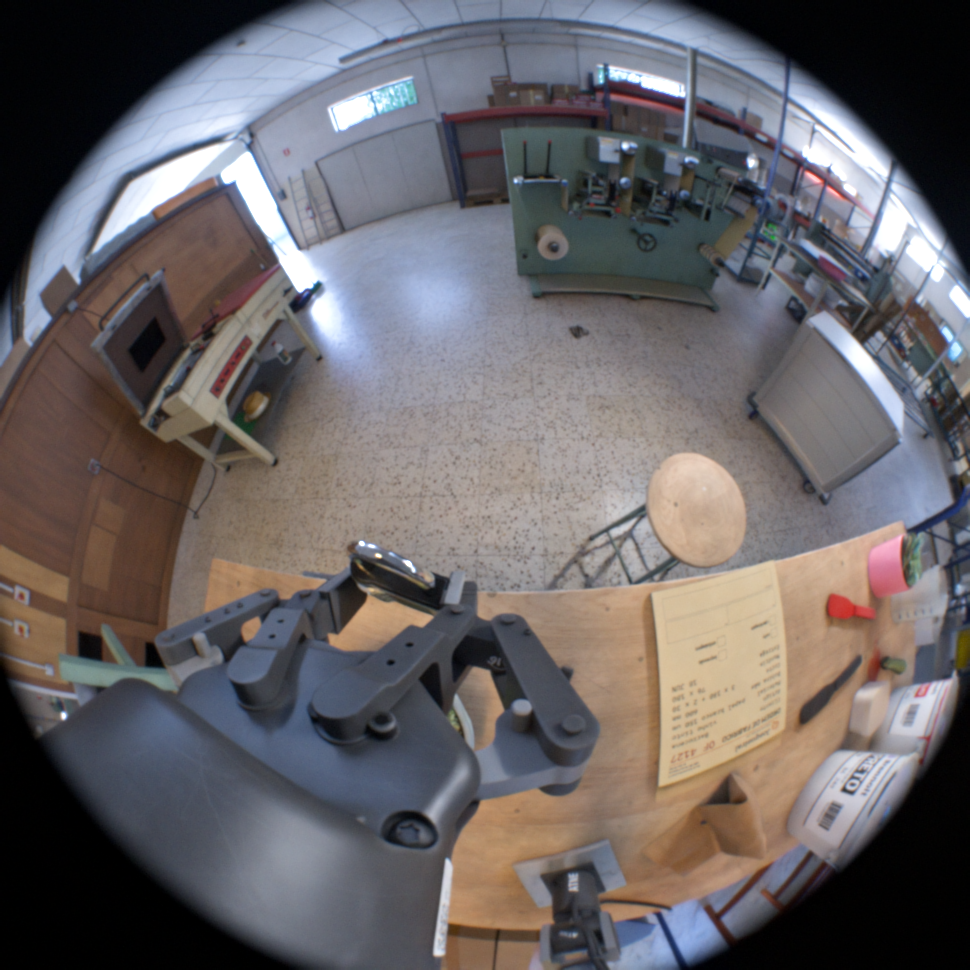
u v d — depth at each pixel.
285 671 0.054
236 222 1.556
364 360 2.013
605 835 0.183
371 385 1.867
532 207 1.573
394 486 1.497
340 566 1.345
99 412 0.753
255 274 2.162
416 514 1.414
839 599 0.239
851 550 0.268
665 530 0.634
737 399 1.461
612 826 0.190
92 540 0.695
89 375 0.584
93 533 0.713
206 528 1.588
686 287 1.950
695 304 1.933
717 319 1.828
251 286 1.277
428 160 3.475
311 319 2.586
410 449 1.583
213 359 1.052
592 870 0.141
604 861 0.149
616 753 0.249
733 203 1.013
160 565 1.351
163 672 0.264
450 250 2.823
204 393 1.031
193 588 1.383
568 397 1.598
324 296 2.832
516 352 1.809
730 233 1.256
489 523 1.348
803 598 0.272
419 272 2.618
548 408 1.581
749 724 0.211
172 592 1.387
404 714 0.050
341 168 3.259
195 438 1.821
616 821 0.193
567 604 0.348
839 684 0.168
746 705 0.227
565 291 2.102
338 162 3.098
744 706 0.227
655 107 1.681
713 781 0.187
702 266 1.736
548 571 1.221
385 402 1.771
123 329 0.557
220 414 1.196
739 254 2.030
